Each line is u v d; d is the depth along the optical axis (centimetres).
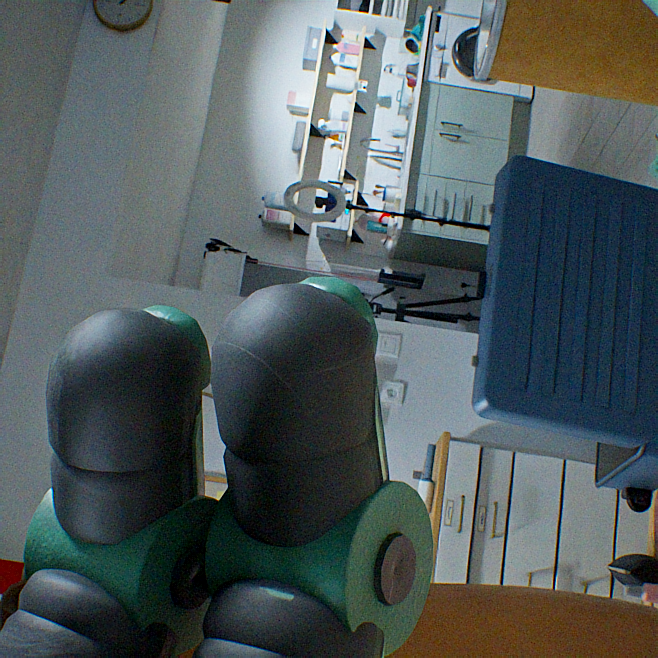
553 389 239.7
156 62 680.5
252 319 8.1
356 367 8.1
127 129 473.7
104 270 456.3
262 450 8.1
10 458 433.6
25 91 418.8
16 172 423.2
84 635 8.6
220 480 433.6
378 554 8.3
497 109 908.5
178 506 8.8
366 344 8.2
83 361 8.5
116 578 8.7
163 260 833.8
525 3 428.4
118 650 8.6
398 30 975.2
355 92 947.2
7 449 434.5
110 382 8.4
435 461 404.7
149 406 8.5
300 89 968.6
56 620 8.6
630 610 85.0
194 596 9.0
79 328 8.8
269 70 971.9
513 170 252.2
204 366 9.2
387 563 8.4
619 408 242.3
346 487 8.2
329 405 8.0
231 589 8.4
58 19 448.8
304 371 7.9
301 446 8.0
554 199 252.6
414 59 981.6
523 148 907.5
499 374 238.2
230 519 8.7
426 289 925.4
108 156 469.9
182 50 772.6
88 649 8.5
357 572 8.1
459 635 82.7
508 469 391.7
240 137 953.3
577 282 248.2
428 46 919.8
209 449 438.8
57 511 9.0
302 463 8.1
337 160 951.6
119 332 8.6
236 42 977.5
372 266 928.2
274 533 8.2
